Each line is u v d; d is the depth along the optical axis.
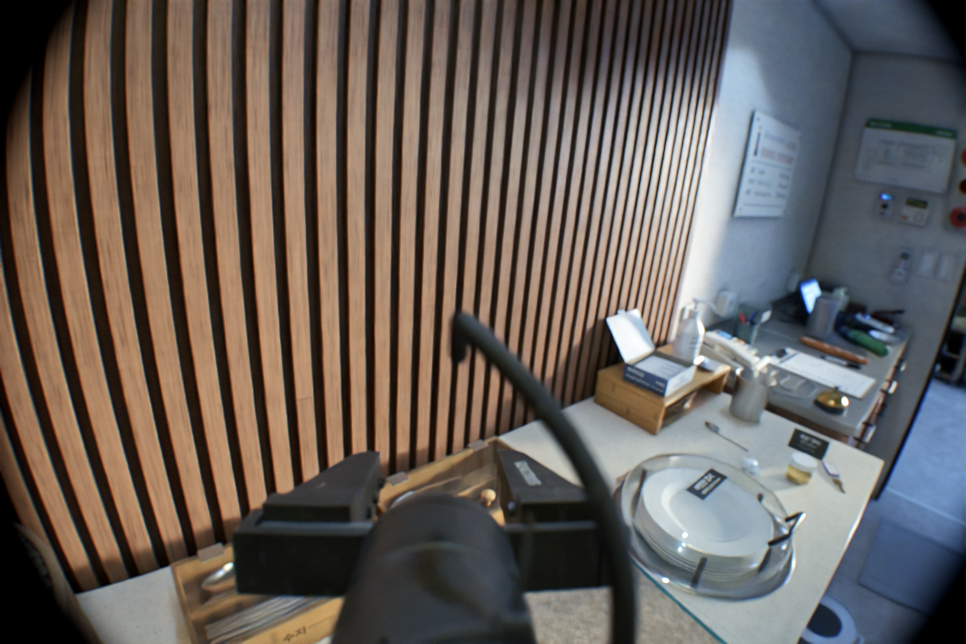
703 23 1.073
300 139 0.570
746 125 1.380
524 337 0.976
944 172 1.776
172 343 0.539
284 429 0.675
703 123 1.203
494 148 0.776
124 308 0.492
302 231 0.608
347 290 0.681
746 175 1.442
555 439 0.098
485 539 0.142
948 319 1.859
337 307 0.675
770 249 1.849
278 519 0.169
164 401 0.550
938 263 1.867
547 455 0.966
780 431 1.128
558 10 0.779
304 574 0.160
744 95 1.318
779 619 0.609
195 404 0.592
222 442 0.616
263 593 0.158
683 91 1.100
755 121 1.381
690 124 1.160
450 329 0.118
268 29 0.504
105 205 0.451
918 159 1.851
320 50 0.550
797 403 1.197
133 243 0.493
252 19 0.489
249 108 0.519
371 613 0.102
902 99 1.861
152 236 0.492
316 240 0.632
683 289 1.406
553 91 0.823
